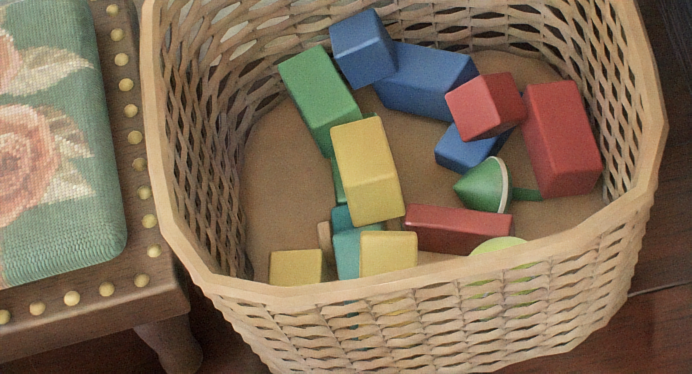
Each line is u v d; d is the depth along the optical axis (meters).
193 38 1.332
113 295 1.083
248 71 1.358
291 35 1.352
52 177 1.093
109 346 1.236
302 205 1.268
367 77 1.262
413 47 1.276
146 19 1.143
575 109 1.220
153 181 1.069
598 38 1.191
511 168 1.256
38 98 1.131
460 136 1.220
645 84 1.048
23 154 1.107
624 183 1.169
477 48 1.320
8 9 1.181
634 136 1.113
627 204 1.003
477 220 1.189
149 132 1.089
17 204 1.085
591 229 0.997
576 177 1.200
